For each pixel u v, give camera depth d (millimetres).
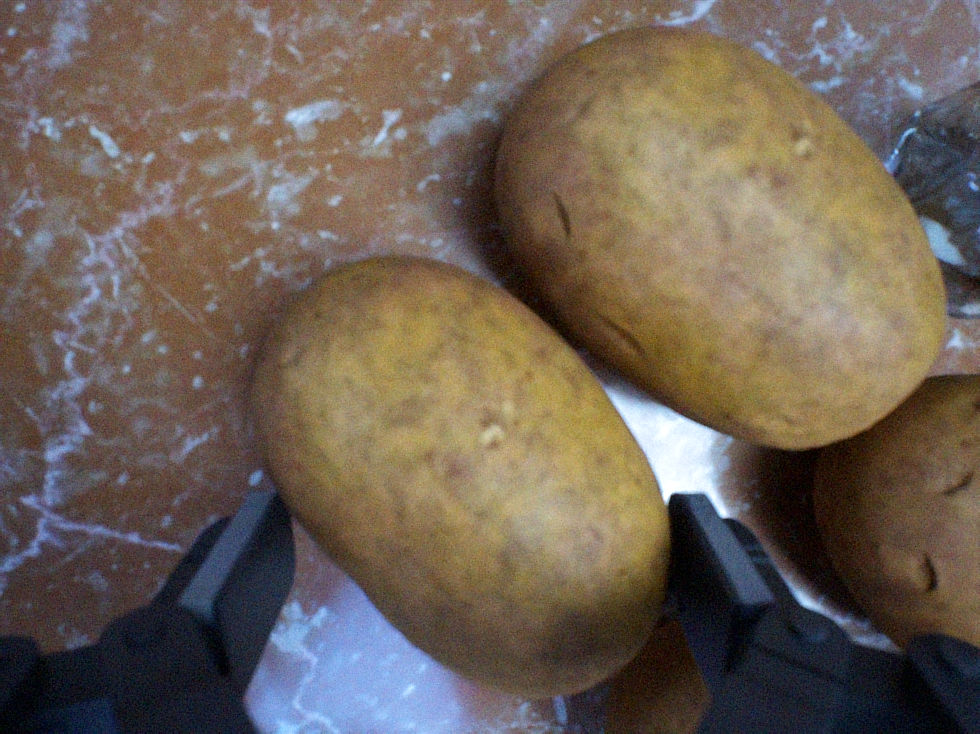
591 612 111
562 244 121
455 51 164
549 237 123
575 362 126
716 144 109
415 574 111
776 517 179
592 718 178
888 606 142
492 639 112
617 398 173
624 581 113
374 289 118
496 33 164
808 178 110
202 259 162
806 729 73
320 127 162
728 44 118
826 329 113
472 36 164
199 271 162
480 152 166
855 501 142
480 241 167
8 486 161
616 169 112
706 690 134
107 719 89
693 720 132
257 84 160
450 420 108
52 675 92
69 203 158
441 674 174
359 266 126
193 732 72
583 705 178
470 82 164
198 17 158
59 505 163
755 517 179
